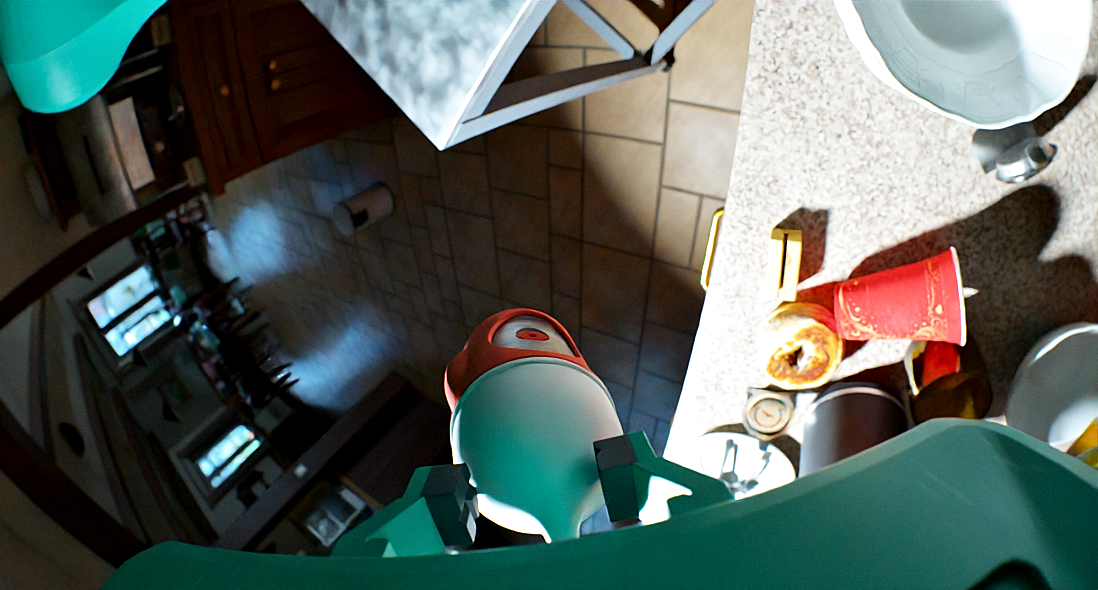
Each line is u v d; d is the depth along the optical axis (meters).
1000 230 0.242
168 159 0.934
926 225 0.279
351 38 0.432
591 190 1.466
